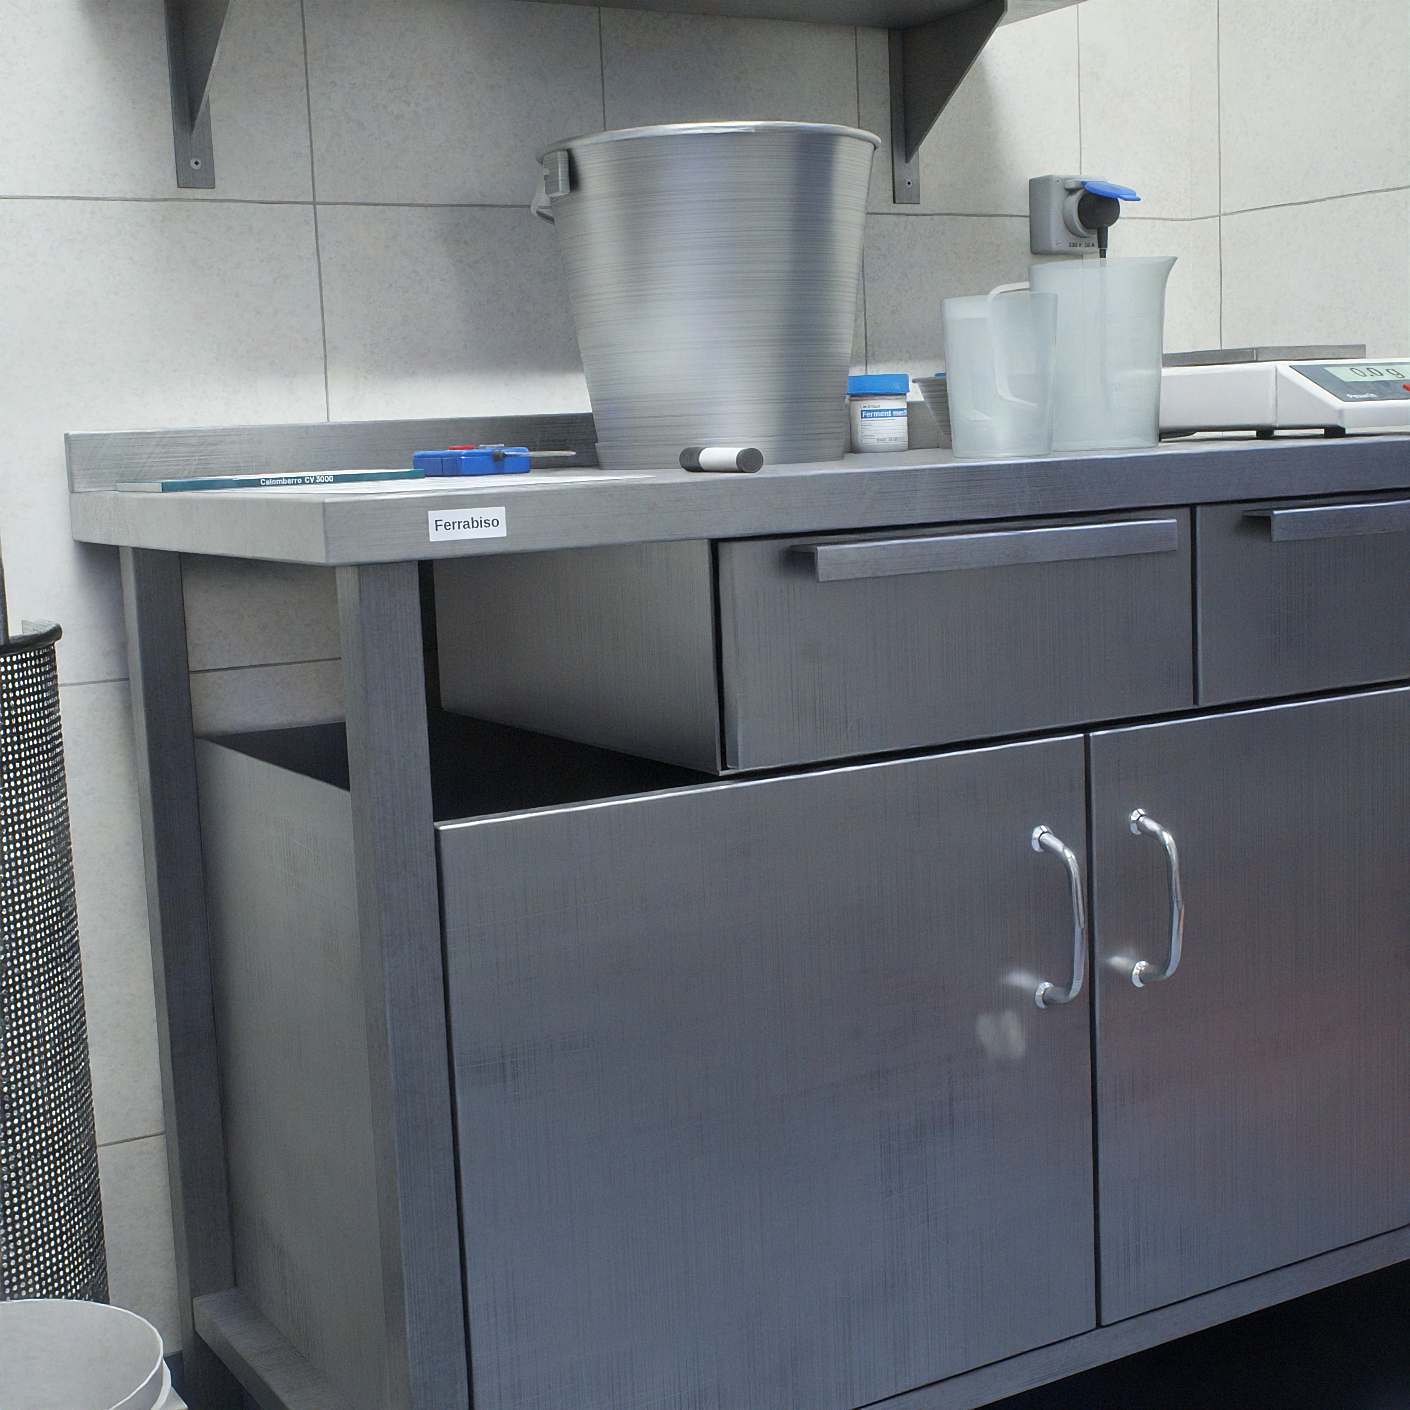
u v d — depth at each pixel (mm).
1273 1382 1960
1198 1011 1652
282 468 1798
